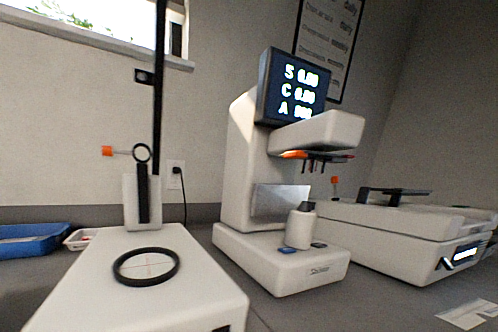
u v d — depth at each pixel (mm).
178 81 558
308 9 646
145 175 289
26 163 475
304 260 257
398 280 331
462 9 751
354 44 758
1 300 241
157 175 319
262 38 619
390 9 795
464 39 750
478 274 366
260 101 279
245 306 154
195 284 171
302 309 245
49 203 517
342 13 703
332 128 217
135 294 153
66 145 496
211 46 566
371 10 759
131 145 556
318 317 231
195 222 703
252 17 589
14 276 299
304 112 307
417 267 297
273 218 382
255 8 585
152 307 138
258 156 326
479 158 728
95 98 493
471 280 340
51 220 522
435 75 826
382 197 1024
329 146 238
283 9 619
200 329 140
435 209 417
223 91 618
